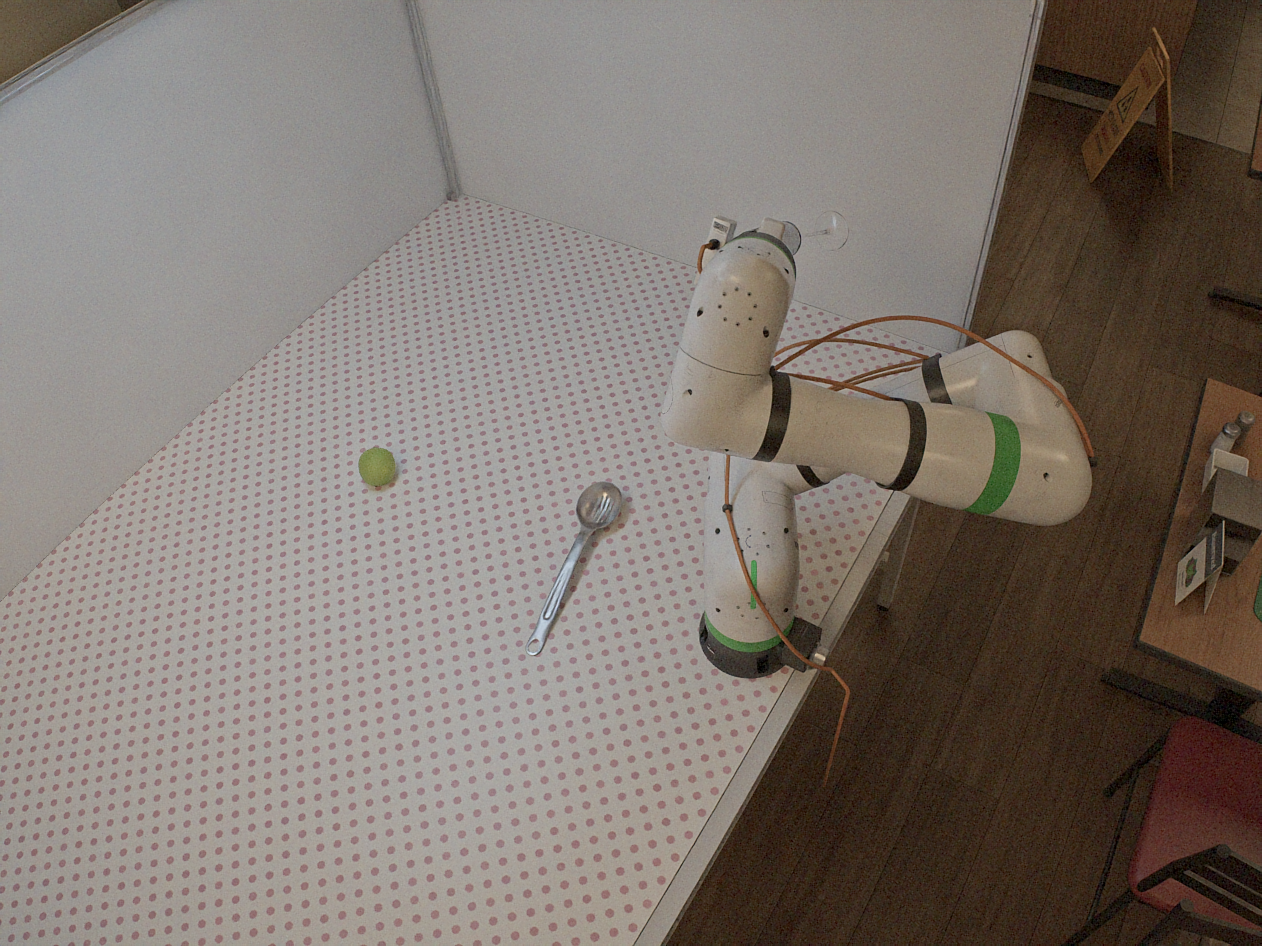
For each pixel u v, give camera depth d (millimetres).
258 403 1871
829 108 1581
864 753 2249
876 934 1974
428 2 1898
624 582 1535
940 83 1436
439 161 2206
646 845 1257
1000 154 1444
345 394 1867
